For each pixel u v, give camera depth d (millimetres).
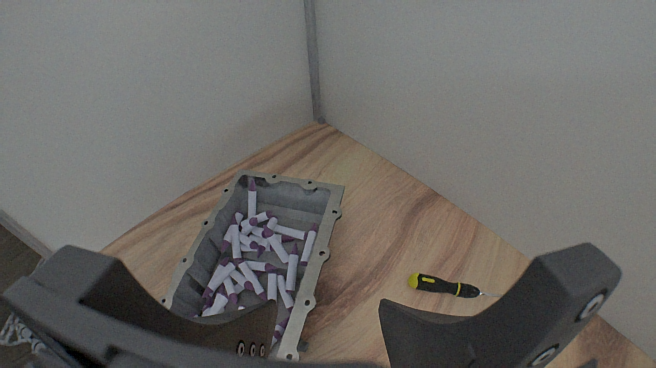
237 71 558
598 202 262
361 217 560
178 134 535
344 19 524
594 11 154
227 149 664
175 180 590
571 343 278
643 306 196
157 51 396
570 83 238
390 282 449
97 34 281
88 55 289
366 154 709
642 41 119
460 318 62
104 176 432
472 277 435
